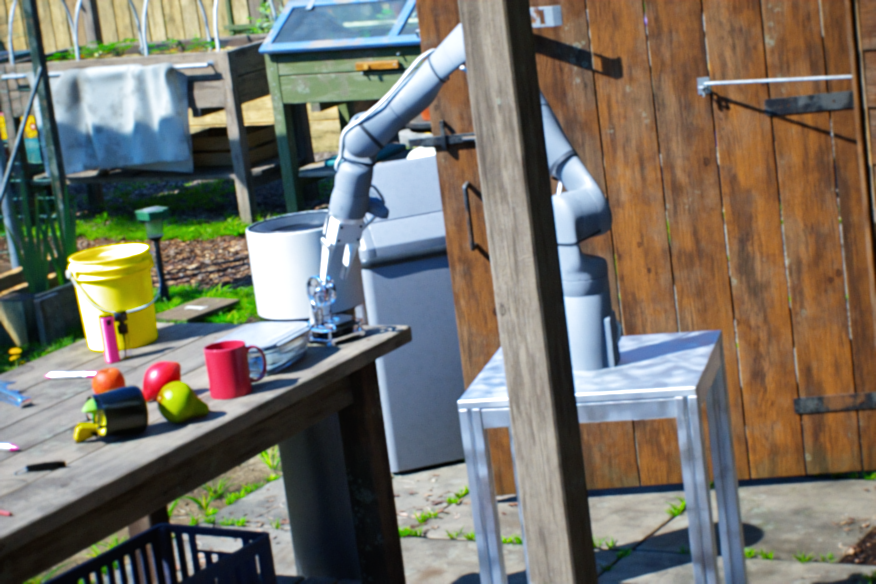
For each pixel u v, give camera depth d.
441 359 6.490
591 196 4.279
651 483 6.067
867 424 5.933
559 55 5.849
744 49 5.767
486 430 4.258
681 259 5.916
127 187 12.181
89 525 4.061
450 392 6.514
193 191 11.757
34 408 4.568
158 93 10.633
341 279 5.094
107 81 10.790
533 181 3.685
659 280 5.938
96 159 10.936
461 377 6.515
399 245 6.399
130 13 14.503
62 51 11.564
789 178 5.822
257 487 6.578
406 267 6.416
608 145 5.880
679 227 5.898
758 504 5.887
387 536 4.857
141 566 5.193
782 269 5.878
